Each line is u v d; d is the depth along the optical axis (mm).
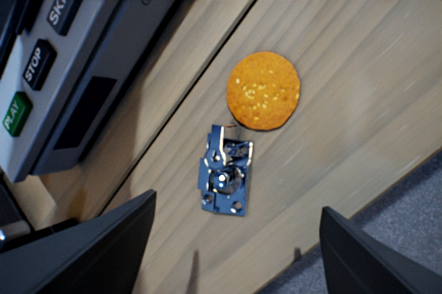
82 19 157
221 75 183
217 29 182
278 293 982
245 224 184
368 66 145
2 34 180
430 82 134
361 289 71
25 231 283
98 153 243
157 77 207
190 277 209
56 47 169
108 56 180
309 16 156
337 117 154
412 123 139
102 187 244
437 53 132
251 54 173
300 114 163
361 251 73
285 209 171
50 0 168
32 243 56
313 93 158
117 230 70
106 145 237
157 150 213
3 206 287
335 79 153
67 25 160
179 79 198
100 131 239
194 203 201
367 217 834
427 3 132
